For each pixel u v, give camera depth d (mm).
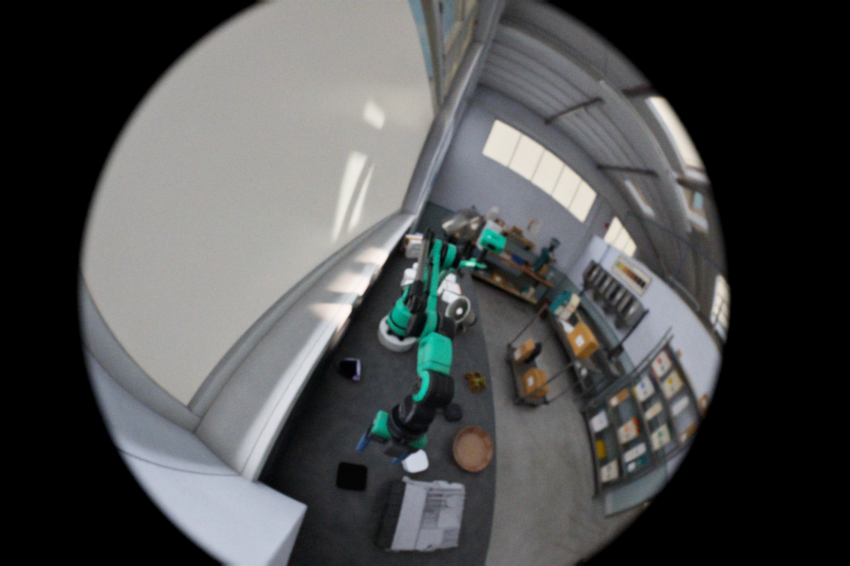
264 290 335
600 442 988
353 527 173
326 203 449
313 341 392
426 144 1306
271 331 364
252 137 142
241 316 278
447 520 210
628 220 2069
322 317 455
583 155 1876
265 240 286
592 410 1475
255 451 167
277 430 222
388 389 518
